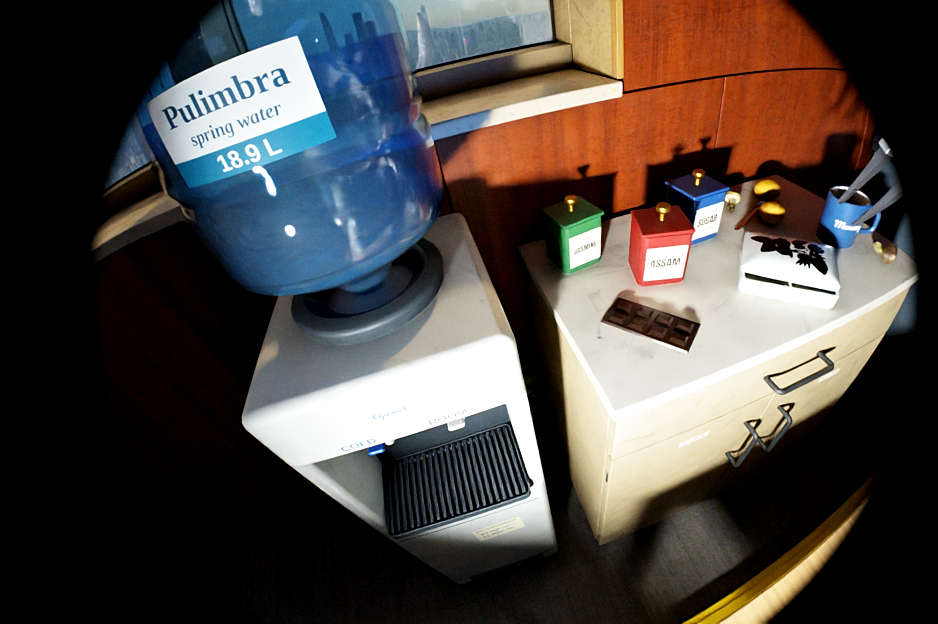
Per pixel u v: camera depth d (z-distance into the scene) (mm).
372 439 412
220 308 687
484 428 683
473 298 431
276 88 215
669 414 514
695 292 571
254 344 763
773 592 377
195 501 1073
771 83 692
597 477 700
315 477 441
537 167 688
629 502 742
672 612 836
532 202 732
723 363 465
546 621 877
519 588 950
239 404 857
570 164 702
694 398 505
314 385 368
